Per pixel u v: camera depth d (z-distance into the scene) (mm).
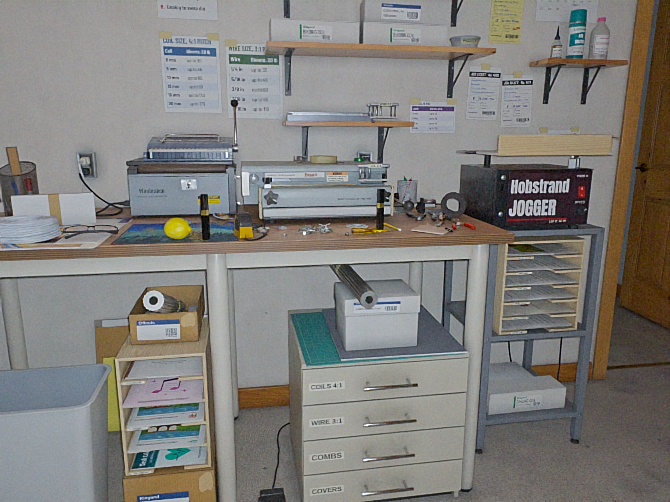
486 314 1909
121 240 1456
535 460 1998
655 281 3429
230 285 2131
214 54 2027
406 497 1783
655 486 1859
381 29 1959
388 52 1981
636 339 3165
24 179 1864
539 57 2252
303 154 2166
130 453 1618
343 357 1599
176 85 2028
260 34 2041
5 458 1404
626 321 3463
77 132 2006
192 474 1612
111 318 2181
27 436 1397
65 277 2114
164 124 2052
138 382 1529
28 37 1910
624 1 2263
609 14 2264
